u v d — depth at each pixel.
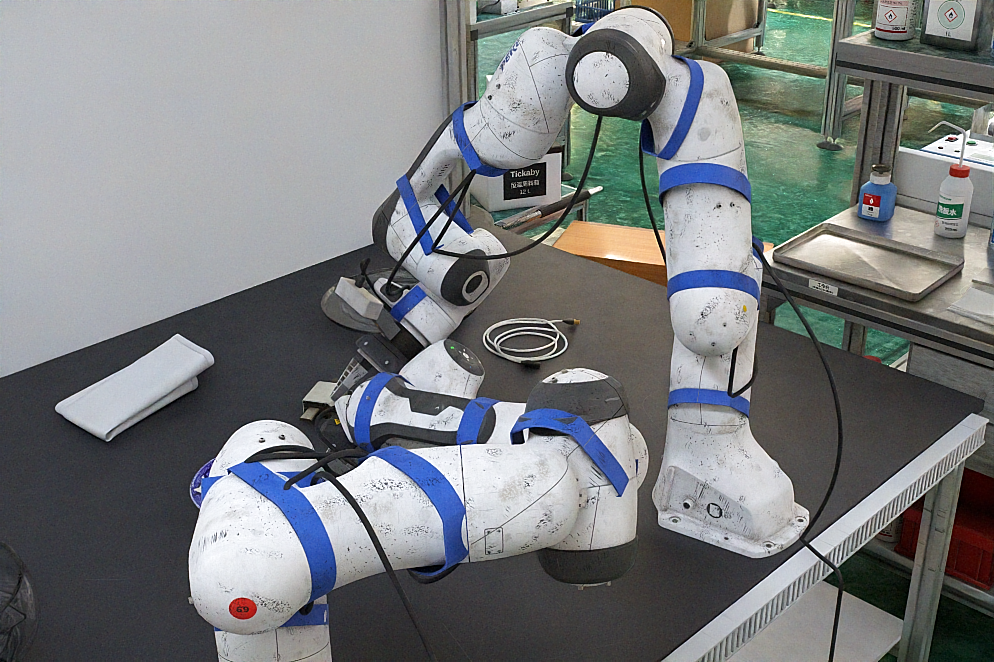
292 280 2.466
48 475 1.825
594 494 1.183
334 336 2.235
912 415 1.954
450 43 2.575
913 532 2.448
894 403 1.989
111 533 1.690
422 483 1.092
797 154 5.455
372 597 1.559
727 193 1.496
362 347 1.797
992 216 2.590
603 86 1.417
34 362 2.143
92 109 2.075
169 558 1.637
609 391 1.197
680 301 1.505
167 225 2.253
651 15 1.517
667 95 1.461
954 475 2.030
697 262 1.508
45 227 2.080
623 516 1.200
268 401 2.020
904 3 2.306
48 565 1.626
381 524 1.088
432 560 1.117
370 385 1.516
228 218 2.346
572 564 1.195
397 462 1.116
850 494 1.755
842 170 5.251
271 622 1.045
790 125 5.854
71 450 1.888
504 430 1.380
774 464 1.681
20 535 1.688
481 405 1.398
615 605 1.539
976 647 2.523
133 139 2.148
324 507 1.076
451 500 1.091
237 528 1.043
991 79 2.161
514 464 1.116
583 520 1.186
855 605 2.291
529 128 1.538
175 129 2.203
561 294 2.389
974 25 2.230
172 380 1.981
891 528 2.506
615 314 2.304
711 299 1.485
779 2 8.484
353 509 1.084
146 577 1.601
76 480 1.812
